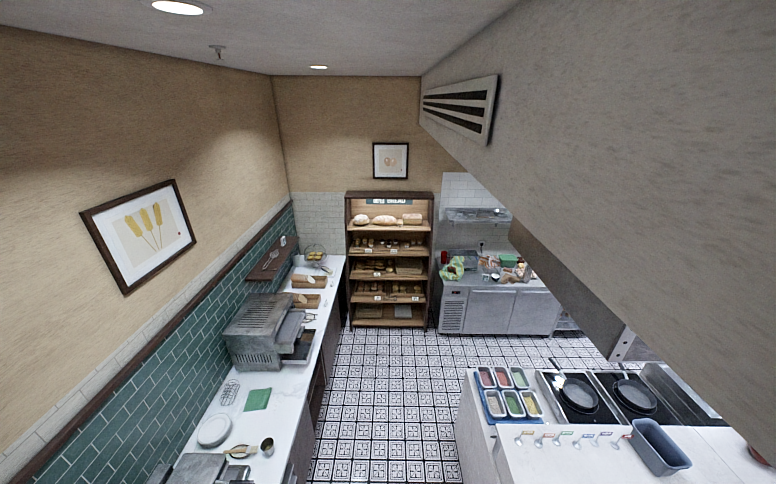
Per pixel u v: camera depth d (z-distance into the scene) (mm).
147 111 1357
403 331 3610
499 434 1480
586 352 3327
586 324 1024
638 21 318
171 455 1515
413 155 3046
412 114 2859
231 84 2063
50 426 981
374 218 3219
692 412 1660
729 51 232
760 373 211
